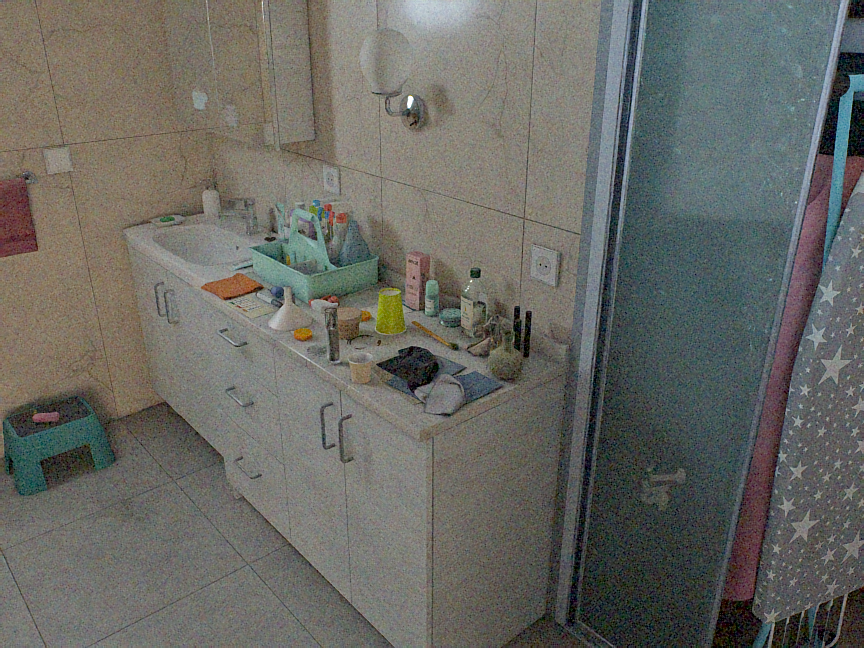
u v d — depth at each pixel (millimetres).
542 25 1662
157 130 2972
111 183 2917
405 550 1805
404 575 1843
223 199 3195
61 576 2360
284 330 2041
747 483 1772
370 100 2218
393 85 1950
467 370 1836
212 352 2452
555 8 1623
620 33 1515
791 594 1811
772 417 1700
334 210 2274
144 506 2685
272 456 2293
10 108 2609
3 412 2916
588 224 1711
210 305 2355
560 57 1647
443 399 1674
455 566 1826
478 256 2032
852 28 1576
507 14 1730
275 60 2319
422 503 1686
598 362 1848
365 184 2353
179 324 2747
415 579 1805
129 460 2950
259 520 2615
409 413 1645
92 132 2812
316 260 2340
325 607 2244
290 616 2211
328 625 2180
